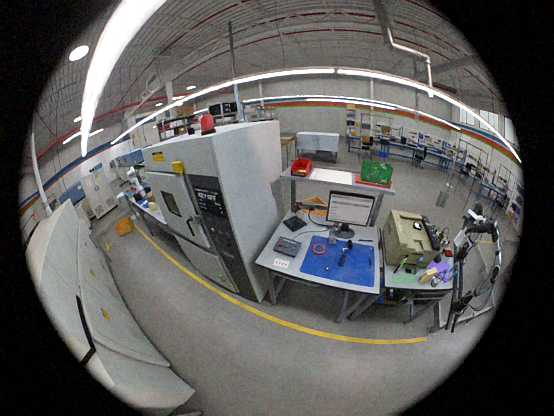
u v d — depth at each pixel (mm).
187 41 3228
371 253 928
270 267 956
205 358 875
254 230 1081
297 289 1620
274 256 1035
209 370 756
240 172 831
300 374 745
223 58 6025
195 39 3286
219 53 5238
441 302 802
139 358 383
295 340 1085
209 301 1505
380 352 717
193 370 714
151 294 1461
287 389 606
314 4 1793
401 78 1713
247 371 797
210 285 1707
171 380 400
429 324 674
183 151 733
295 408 385
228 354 954
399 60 3955
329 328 1141
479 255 763
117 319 596
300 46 5151
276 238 1186
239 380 698
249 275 1115
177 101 3727
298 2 1788
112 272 1605
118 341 341
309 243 1108
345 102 9552
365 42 3534
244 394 552
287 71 2520
